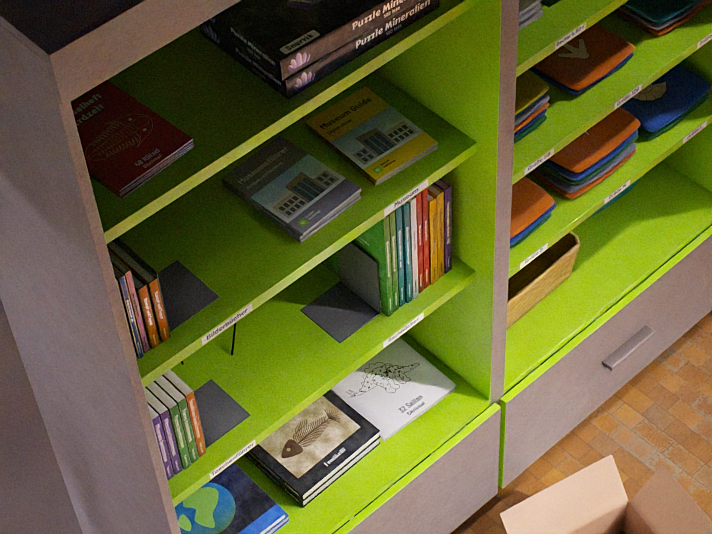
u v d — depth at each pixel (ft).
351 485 10.395
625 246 11.739
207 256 8.572
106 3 6.216
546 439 11.778
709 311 12.767
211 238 8.665
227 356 9.586
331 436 10.491
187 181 7.374
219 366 9.535
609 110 10.032
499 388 10.816
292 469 10.323
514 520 11.066
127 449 8.472
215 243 8.636
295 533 10.160
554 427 11.758
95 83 6.278
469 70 8.724
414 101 9.354
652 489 11.264
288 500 10.341
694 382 12.639
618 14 10.604
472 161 9.241
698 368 12.736
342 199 8.706
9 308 8.815
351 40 7.795
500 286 9.952
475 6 8.333
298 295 9.898
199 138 7.555
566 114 9.964
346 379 10.968
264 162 8.950
